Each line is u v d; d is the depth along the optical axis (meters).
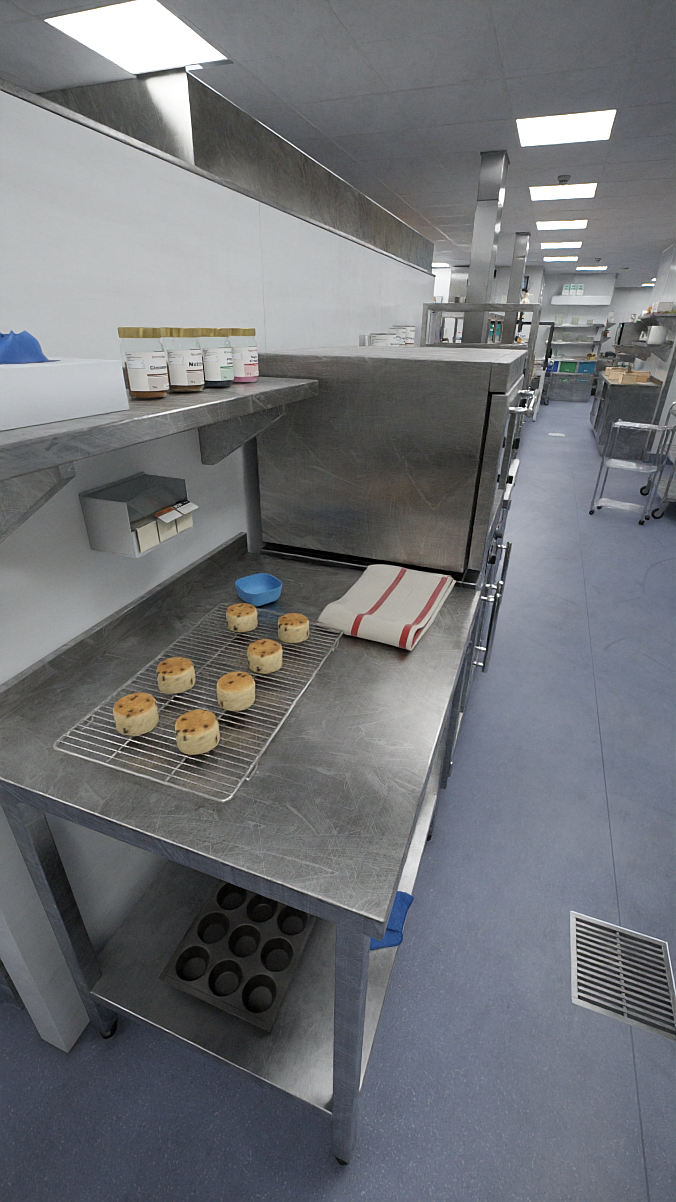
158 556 1.191
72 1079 1.160
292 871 0.638
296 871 0.638
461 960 1.391
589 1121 1.111
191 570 1.281
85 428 0.621
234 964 1.149
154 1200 1.002
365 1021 1.078
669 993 1.330
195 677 0.933
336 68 2.561
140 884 1.356
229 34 2.277
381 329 2.406
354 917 0.601
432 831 1.683
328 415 1.305
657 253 8.409
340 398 1.276
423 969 1.370
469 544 1.347
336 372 1.252
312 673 0.966
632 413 6.657
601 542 4.155
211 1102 1.129
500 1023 1.266
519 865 1.640
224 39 2.318
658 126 3.212
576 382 12.121
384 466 1.312
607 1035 1.248
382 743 0.837
